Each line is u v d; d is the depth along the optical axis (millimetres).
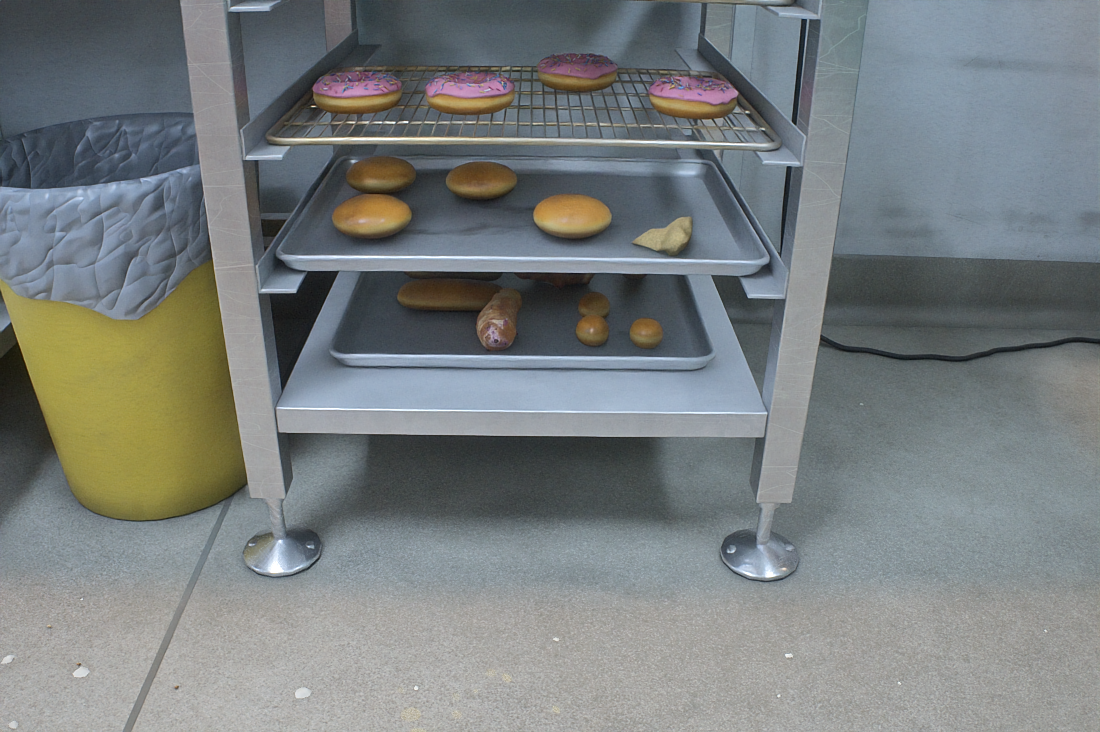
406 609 983
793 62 1436
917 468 1226
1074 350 1545
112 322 957
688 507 1148
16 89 1437
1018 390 1417
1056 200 1542
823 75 790
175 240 937
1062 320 1630
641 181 1199
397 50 1424
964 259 1592
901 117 1476
